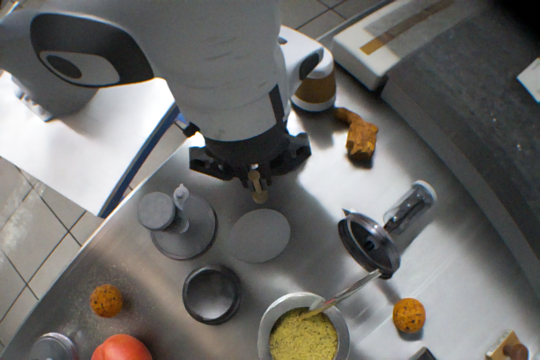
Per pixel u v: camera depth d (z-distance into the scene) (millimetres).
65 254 1473
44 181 605
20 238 1488
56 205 1449
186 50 168
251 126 258
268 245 447
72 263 538
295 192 489
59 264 1482
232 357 530
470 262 471
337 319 388
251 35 165
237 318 522
